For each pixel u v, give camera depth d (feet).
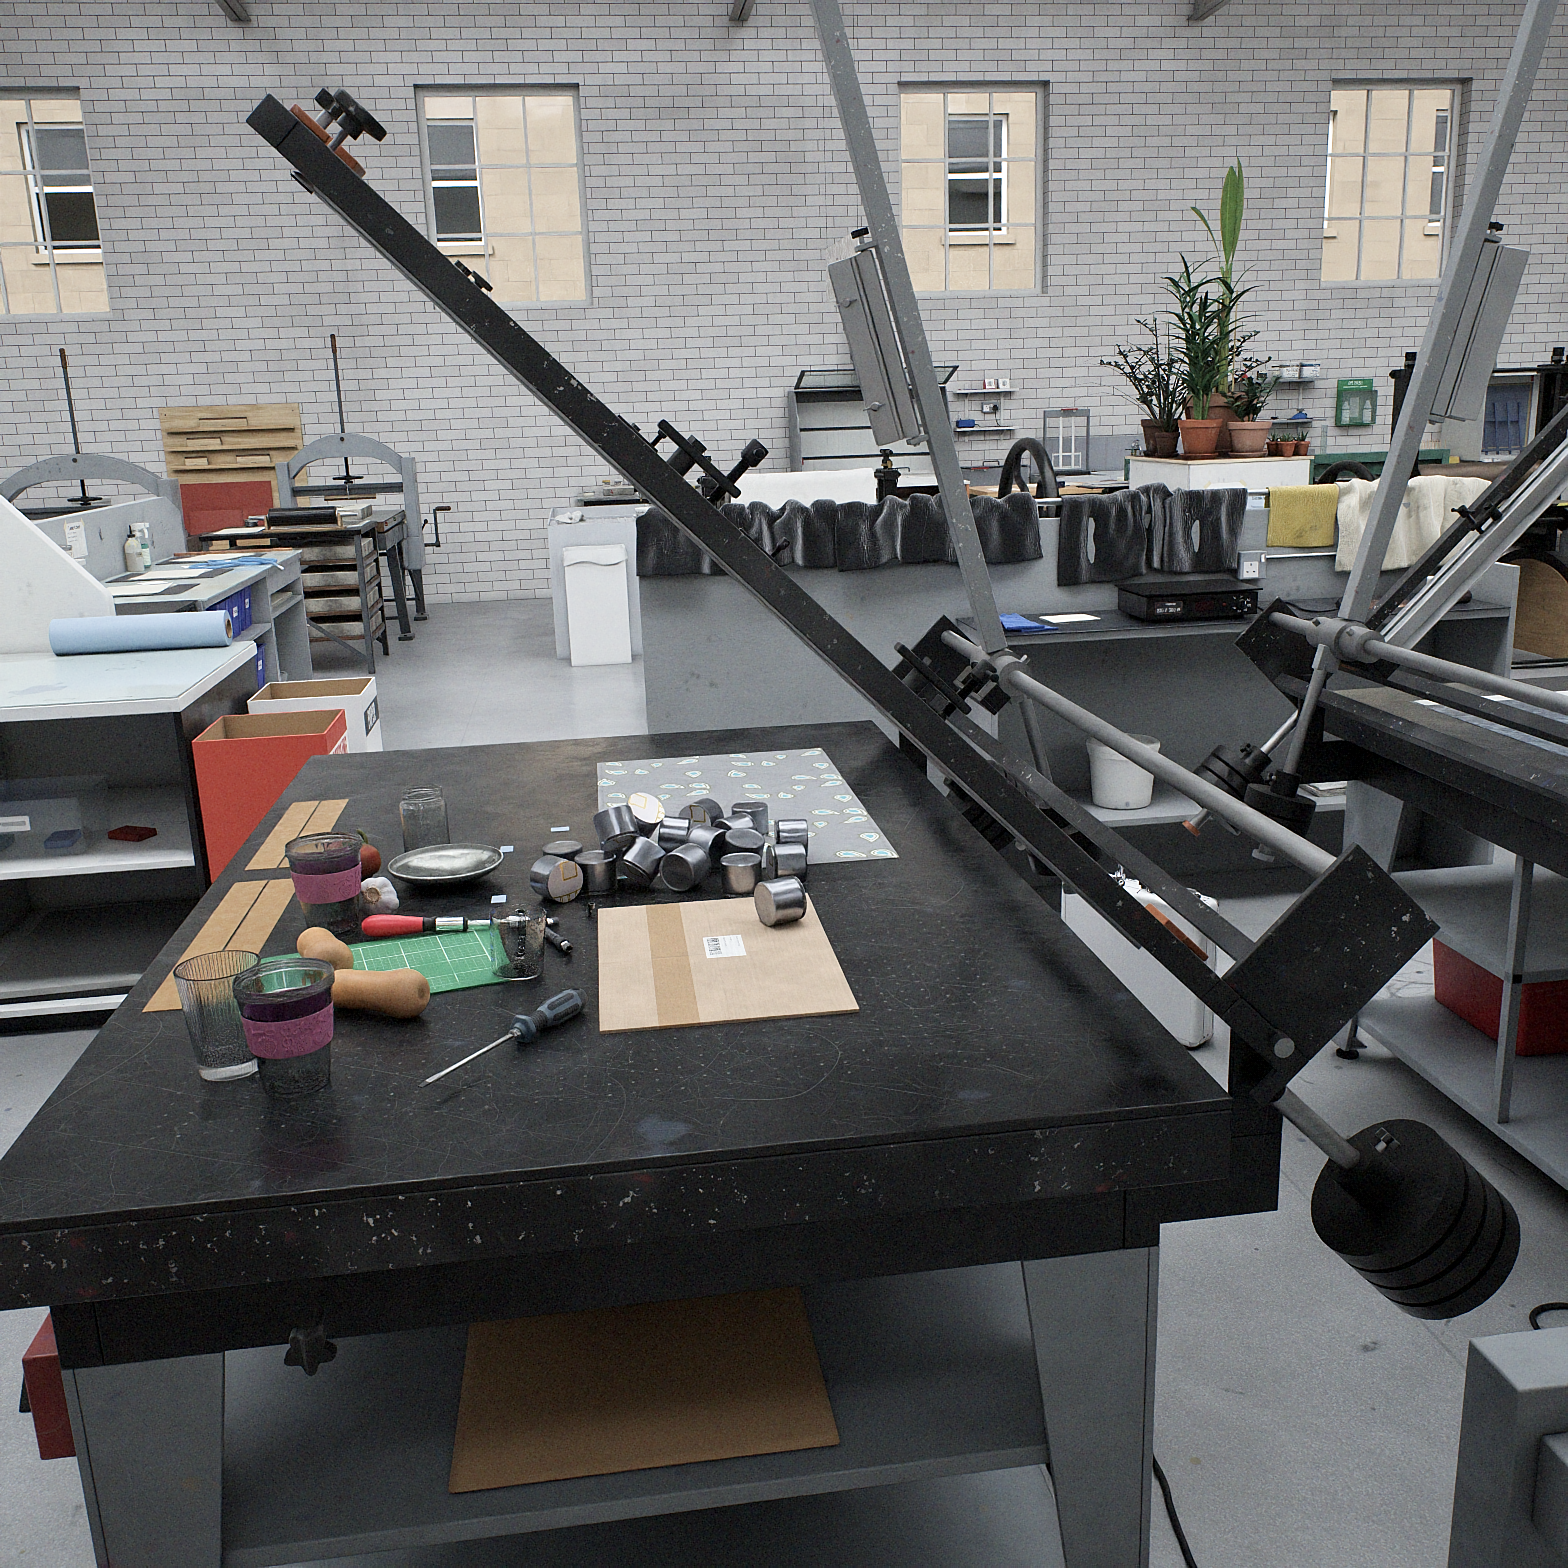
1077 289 41.492
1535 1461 5.479
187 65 36.967
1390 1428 7.396
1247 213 41.646
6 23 36.184
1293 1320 8.277
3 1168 4.576
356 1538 4.932
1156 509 14.801
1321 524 15.169
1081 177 40.751
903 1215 4.873
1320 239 42.124
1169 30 40.124
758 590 4.289
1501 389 43.134
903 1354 5.765
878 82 39.390
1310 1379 7.781
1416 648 15.673
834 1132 4.620
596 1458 5.232
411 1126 4.755
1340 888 4.841
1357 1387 7.706
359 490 35.364
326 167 3.851
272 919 6.767
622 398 40.459
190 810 12.437
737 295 40.222
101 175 37.299
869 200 8.144
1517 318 43.537
